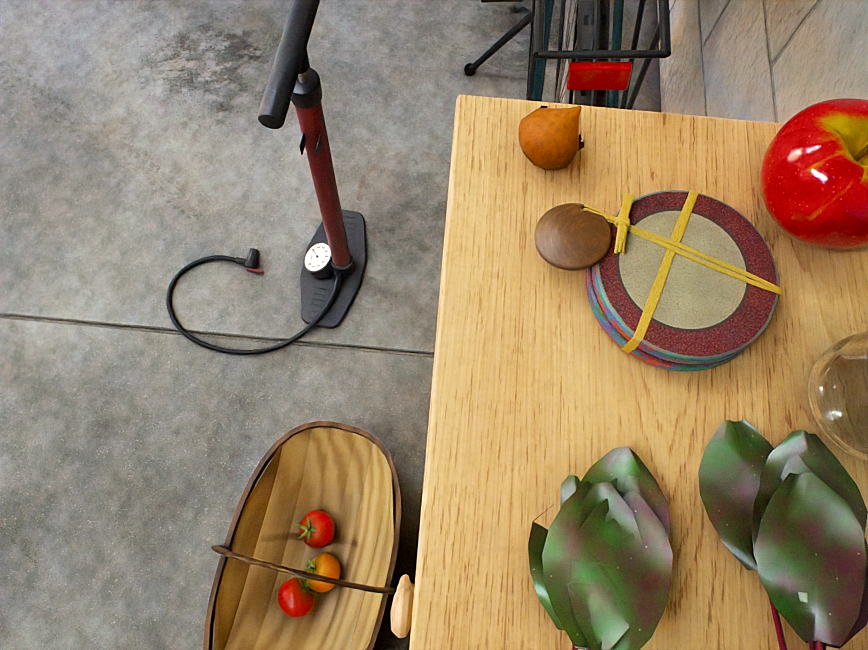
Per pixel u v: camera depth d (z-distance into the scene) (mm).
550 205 417
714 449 364
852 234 364
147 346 1316
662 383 382
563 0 1226
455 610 341
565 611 316
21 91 1499
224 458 1250
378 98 1511
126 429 1263
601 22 748
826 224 365
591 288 388
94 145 1458
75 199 1415
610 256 382
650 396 379
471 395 377
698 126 438
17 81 1507
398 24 1578
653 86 1537
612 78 679
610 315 374
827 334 393
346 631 1100
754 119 1045
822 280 404
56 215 1402
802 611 313
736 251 384
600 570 318
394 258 1386
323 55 1546
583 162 427
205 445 1257
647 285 377
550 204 417
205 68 1528
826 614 306
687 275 379
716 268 380
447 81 1529
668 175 426
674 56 1449
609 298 374
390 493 1131
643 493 342
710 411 377
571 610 318
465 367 383
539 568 340
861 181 351
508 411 375
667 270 379
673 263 381
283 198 1425
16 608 1159
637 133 435
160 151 1456
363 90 1517
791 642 339
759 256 384
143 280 1359
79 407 1274
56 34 1551
